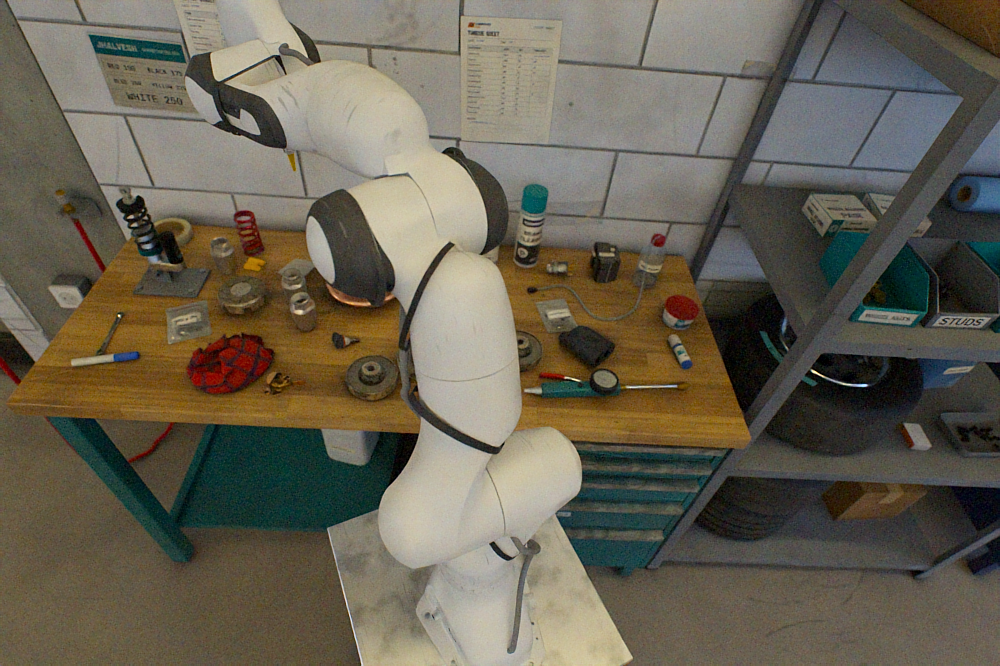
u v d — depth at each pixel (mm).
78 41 1205
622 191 1466
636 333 1366
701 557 1808
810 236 1289
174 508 1710
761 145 1369
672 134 1350
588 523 1517
